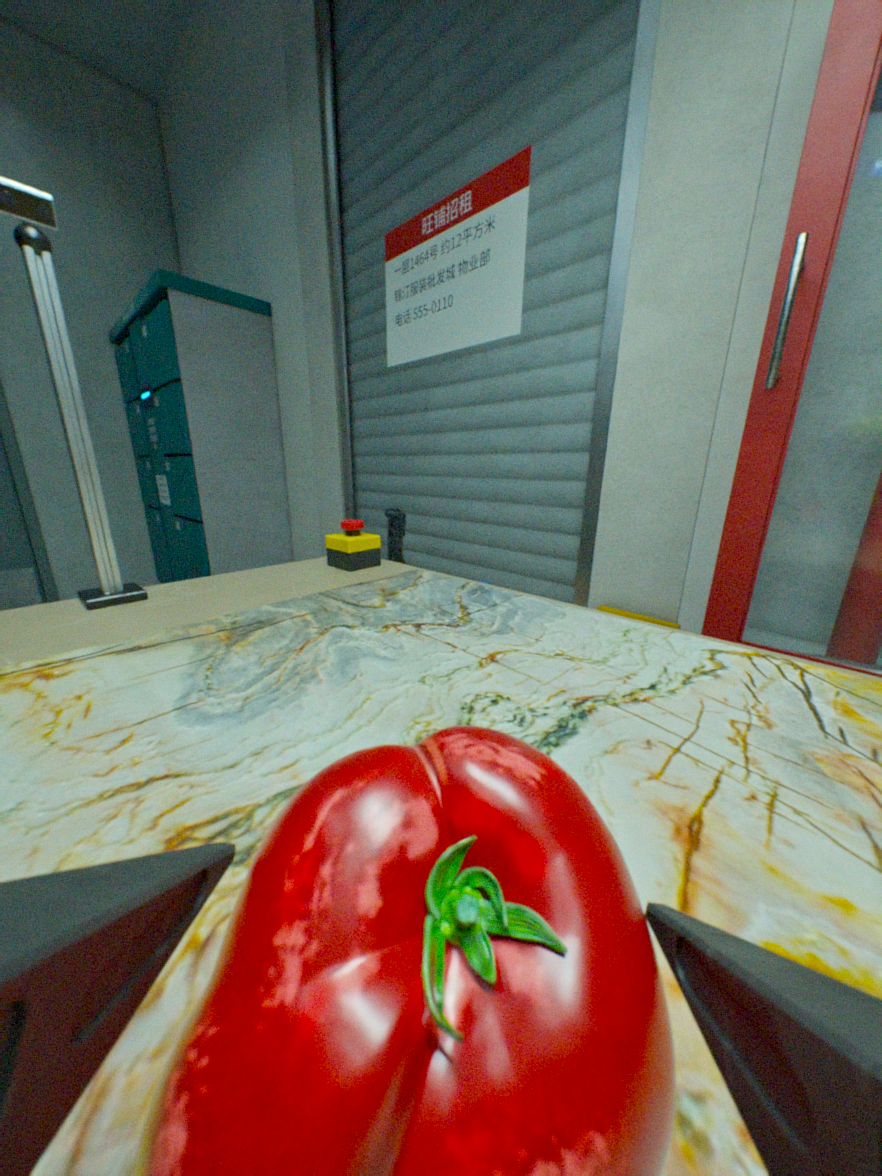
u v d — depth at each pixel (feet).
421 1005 0.189
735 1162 0.331
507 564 4.292
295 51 4.869
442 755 0.284
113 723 0.871
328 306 5.352
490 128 3.546
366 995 0.186
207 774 0.731
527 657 1.209
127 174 7.776
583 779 0.734
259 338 6.346
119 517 8.706
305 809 0.254
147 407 7.068
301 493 6.827
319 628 1.401
